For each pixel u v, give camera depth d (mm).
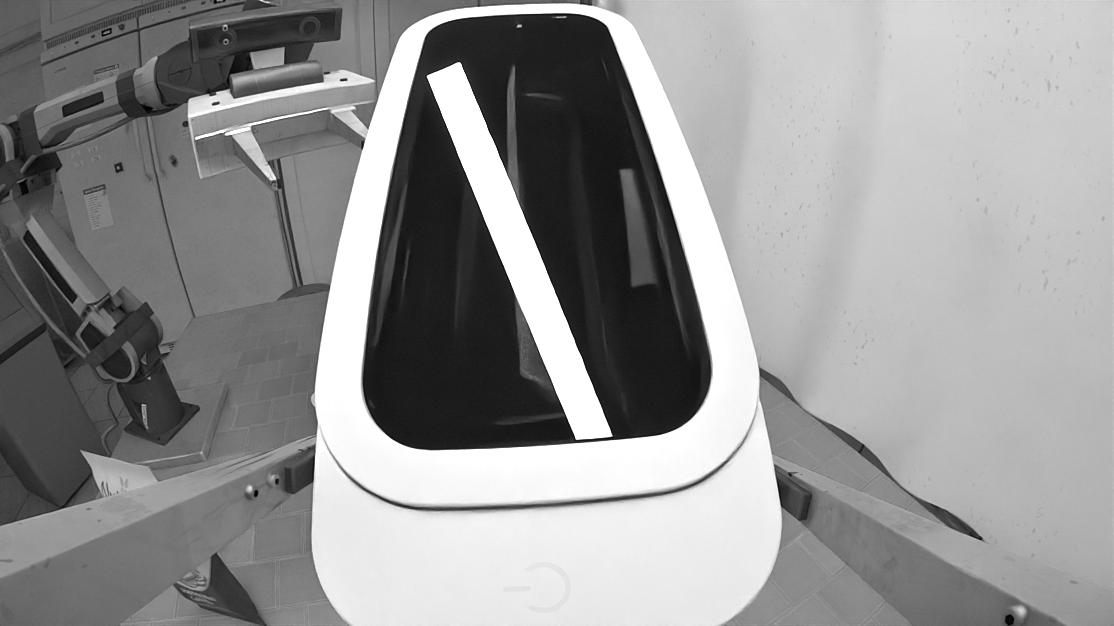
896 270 379
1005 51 206
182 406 459
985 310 282
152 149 1416
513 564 69
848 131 396
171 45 1290
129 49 1198
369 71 1774
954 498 330
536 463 75
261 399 532
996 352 275
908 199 347
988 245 272
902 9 278
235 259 1850
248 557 320
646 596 66
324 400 80
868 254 401
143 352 389
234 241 1813
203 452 416
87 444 1117
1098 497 173
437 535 71
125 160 1408
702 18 558
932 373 349
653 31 651
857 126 380
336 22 285
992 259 270
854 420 459
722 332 87
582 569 69
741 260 590
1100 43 125
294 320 738
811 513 67
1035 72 184
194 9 1263
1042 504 231
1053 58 164
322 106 271
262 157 200
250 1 273
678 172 107
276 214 1851
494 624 64
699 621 64
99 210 1430
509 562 69
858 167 390
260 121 243
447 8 1760
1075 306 205
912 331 374
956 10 234
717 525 72
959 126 277
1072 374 211
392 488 73
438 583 67
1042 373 240
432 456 75
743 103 518
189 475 53
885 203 369
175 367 588
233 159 246
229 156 231
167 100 278
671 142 113
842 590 290
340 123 257
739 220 577
